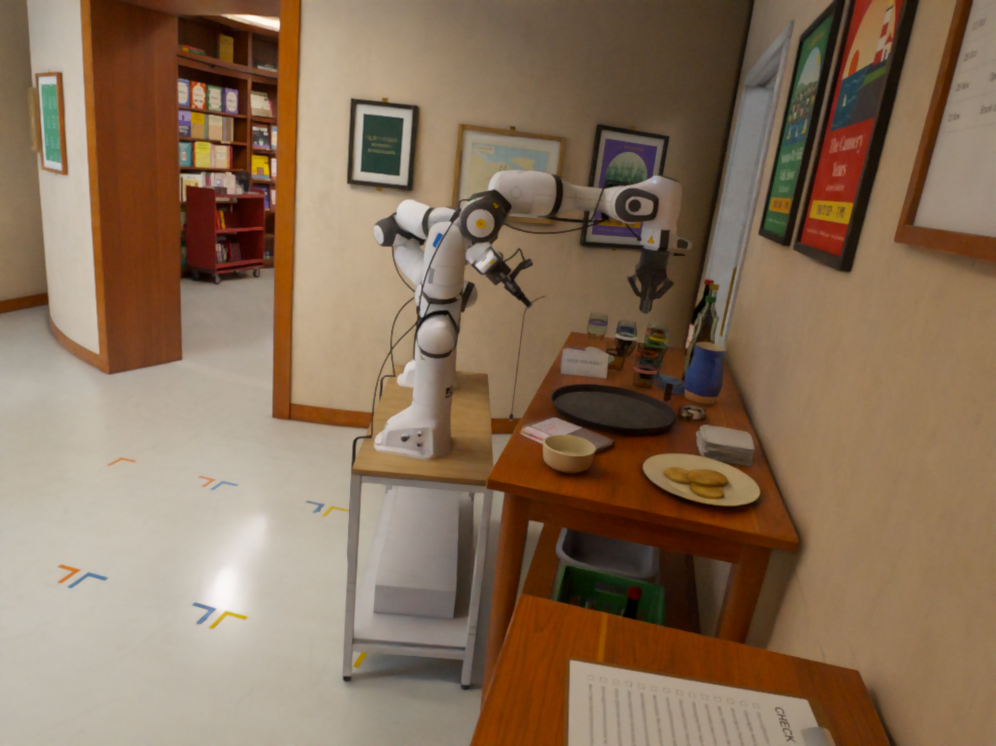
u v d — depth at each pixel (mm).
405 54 3169
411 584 1989
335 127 3265
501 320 3656
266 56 7755
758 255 2311
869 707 812
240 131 7536
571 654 852
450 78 3221
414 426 1819
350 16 3116
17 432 3193
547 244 3595
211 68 6895
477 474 1761
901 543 866
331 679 1918
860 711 804
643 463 1523
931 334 884
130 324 4128
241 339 5147
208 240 6818
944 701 697
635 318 4011
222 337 5143
